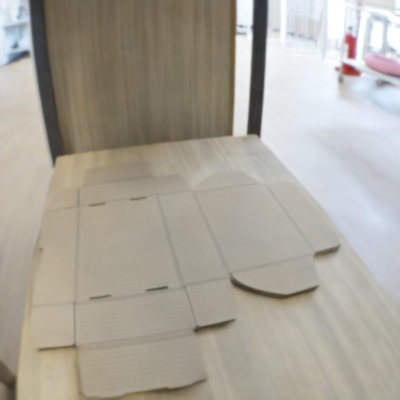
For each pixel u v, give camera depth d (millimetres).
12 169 1154
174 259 534
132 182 728
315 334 414
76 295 468
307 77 2316
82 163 827
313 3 4804
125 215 630
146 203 662
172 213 634
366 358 370
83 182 733
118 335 413
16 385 480
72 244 562
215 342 415
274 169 788
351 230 840
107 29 776
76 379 361
